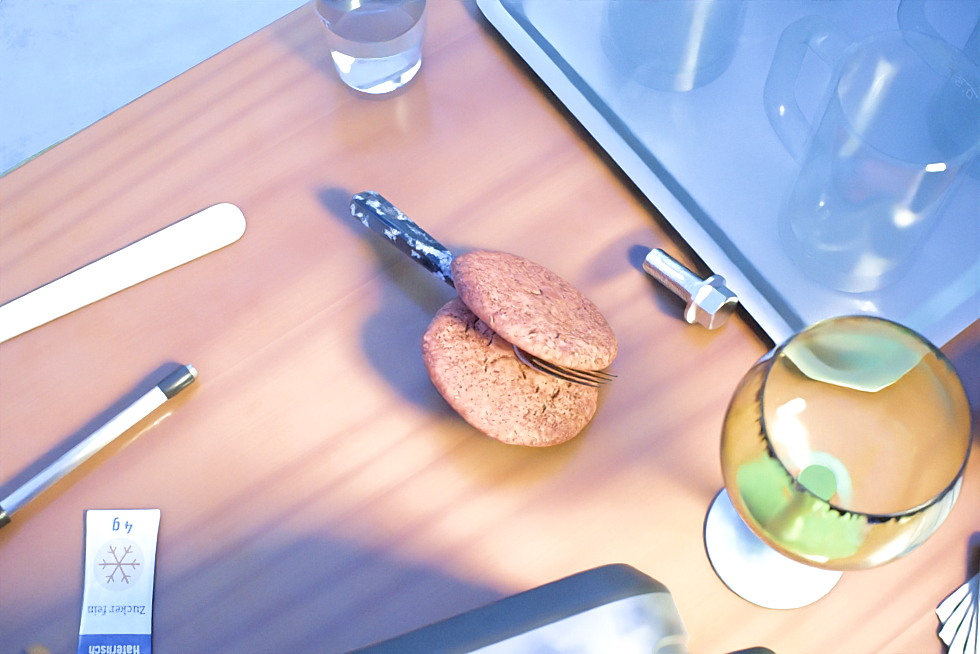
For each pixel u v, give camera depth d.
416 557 0.713
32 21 2.035
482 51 0.848
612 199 0.803
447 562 0.711
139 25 2.029
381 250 0.789
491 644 0.516
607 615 0.521
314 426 0.744
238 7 2.042
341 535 0.718
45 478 0.716
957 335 0.765
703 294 0.745
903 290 0.777
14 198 0.805
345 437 0.741
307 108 0.831
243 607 0.701
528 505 0.724
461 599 0.703
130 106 0.832
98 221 0.798
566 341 0.697
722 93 0.834
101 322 0.770
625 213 0.799
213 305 0.775
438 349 0.707
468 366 0.707
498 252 0.753
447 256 0.748
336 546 0.715
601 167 0.812
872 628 0.695
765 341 0.764
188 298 0.776
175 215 0.799
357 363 0.759
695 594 0.704
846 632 0.695
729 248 0.782
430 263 0.747
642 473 0.732
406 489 0.728
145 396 0.736
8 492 0.727
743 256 0.785
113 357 0.761
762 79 0.838
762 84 0.837
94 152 0.818
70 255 0.789
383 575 0.709
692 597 0.703
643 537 0.717
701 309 0.746
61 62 2.002
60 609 0.700
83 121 1.957
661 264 0.766
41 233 0.795
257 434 0.742
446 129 0.824
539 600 0.529
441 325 0.718
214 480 0.730
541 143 0.819
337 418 0.745
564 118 0.827
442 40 0.852
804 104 0.831
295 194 0.805
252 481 0.730
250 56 0.847
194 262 0.786
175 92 0.836
